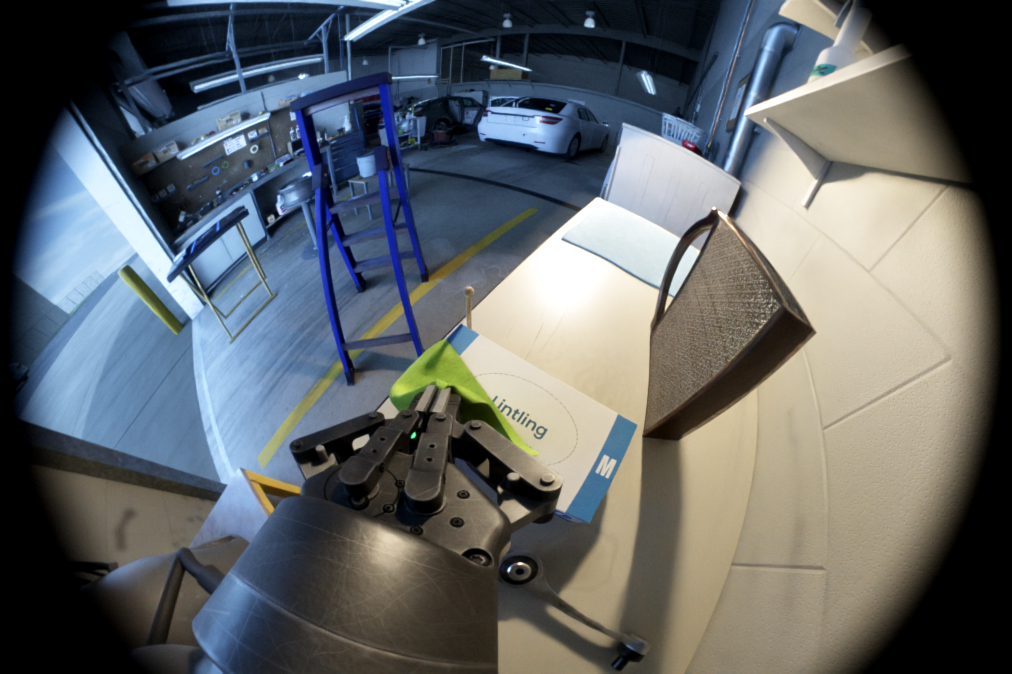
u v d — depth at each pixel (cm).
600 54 645.9
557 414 26.0
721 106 87.8
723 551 17.1
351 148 259.3
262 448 86.2
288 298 155.6
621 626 12.9
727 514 21.1
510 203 254.3
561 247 55.7
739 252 17.3
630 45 438.7
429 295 163.2
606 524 23.5
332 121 221.1
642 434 31.0
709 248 24.5
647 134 72.9
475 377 28.0
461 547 5.6
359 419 11.7
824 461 10.6
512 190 279.9
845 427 9.1
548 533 23.1
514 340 39.4
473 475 27.3
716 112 106.3
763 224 47.3
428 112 456.6
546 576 19.3
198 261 123.3
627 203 105.1
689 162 70.2
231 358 114.8
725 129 85.3
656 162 80.7
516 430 24.7
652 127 614.0
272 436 92.7
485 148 442.7
